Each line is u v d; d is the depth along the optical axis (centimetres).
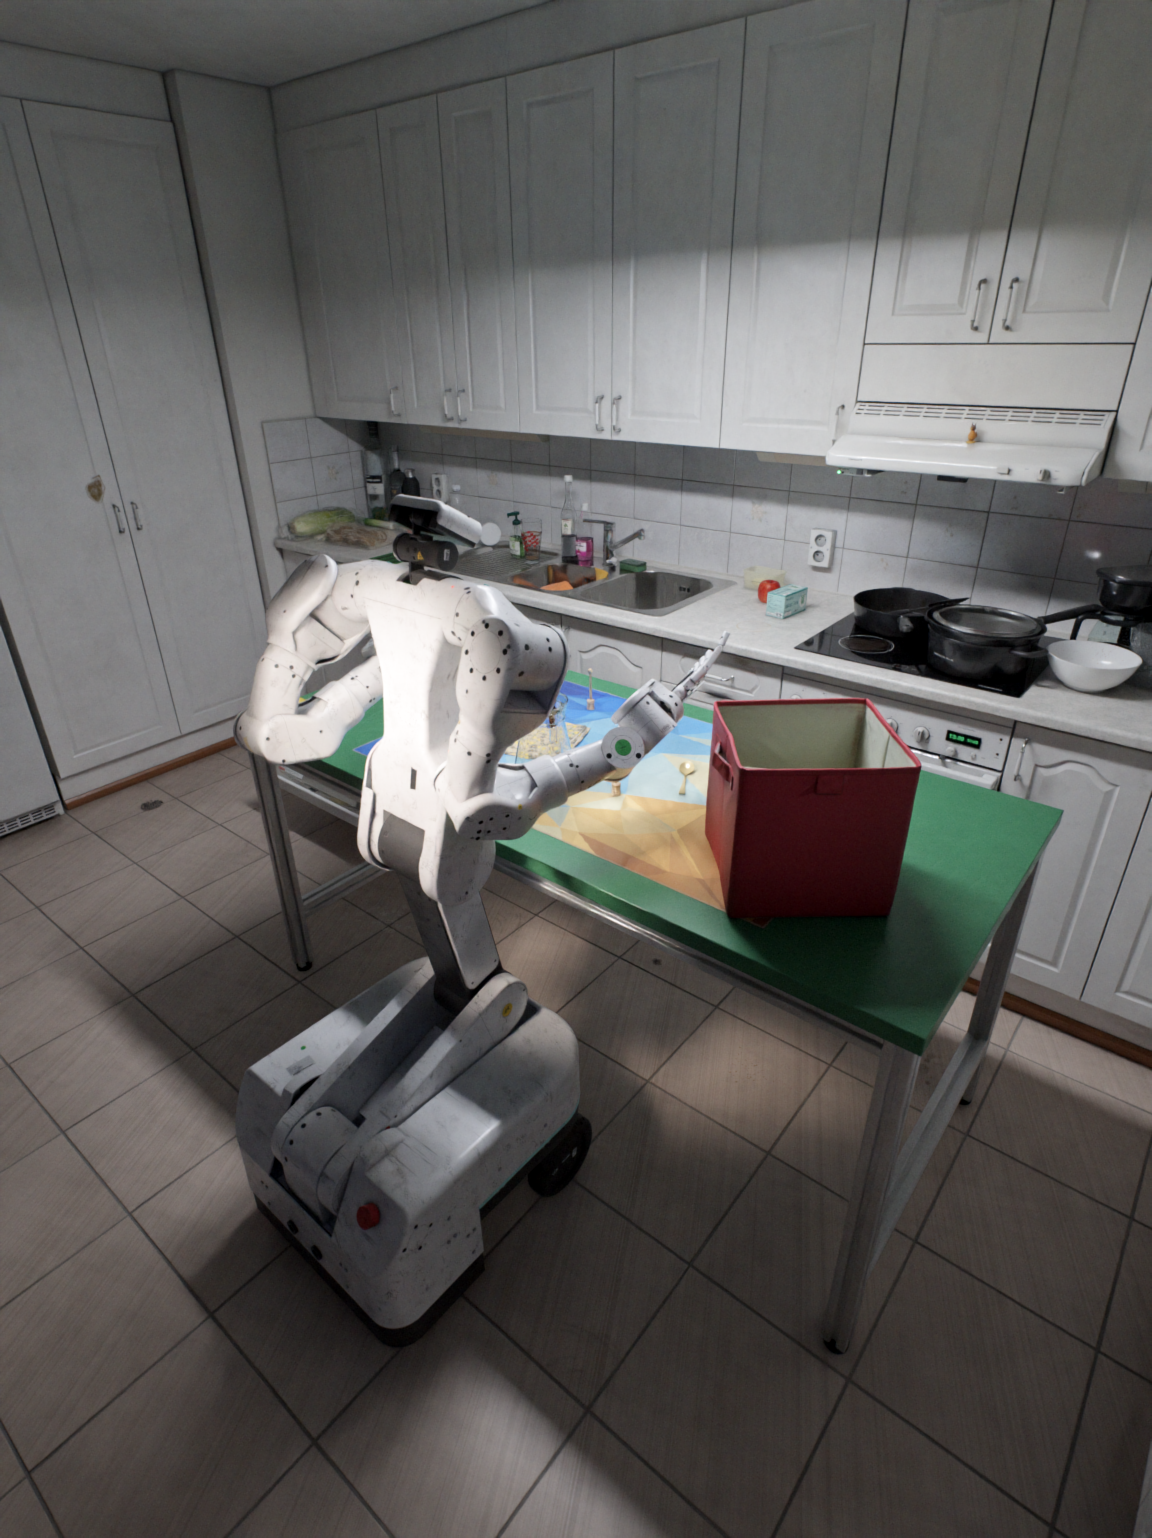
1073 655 212.0
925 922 140.2
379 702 226.6
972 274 195.9
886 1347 158.6
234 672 378.1
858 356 217.8
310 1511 138.3
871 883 138.0
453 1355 158.8
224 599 364.6
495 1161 159.2
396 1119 158.8
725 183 223.0
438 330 304.2
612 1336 161.3
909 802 131.0
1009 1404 149.9
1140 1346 158.0
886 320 210.6
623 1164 194.1
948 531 250.4
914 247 201.1
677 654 255.9
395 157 288.2
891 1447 144.6
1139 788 188.6
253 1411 151.2
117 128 286.5
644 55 224.1
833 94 200.1
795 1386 153.1
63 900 288.5
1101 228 178.3
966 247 194.6
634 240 245.1
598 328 262.6
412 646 136.9
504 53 250.2
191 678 363.2
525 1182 190.5
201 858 309.9
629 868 155.5
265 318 337.6
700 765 191.0
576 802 177.3
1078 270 183.3
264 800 226.6
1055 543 233.9
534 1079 168.3
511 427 298.9
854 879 137.6
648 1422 148.5
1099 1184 187.4
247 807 342.4
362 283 319.0
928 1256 173.8
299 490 369.8
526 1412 150.3
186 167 304.0
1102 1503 137.3
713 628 250.6
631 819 170.8
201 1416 150.6
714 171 223.6
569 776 144.5
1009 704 197.9
